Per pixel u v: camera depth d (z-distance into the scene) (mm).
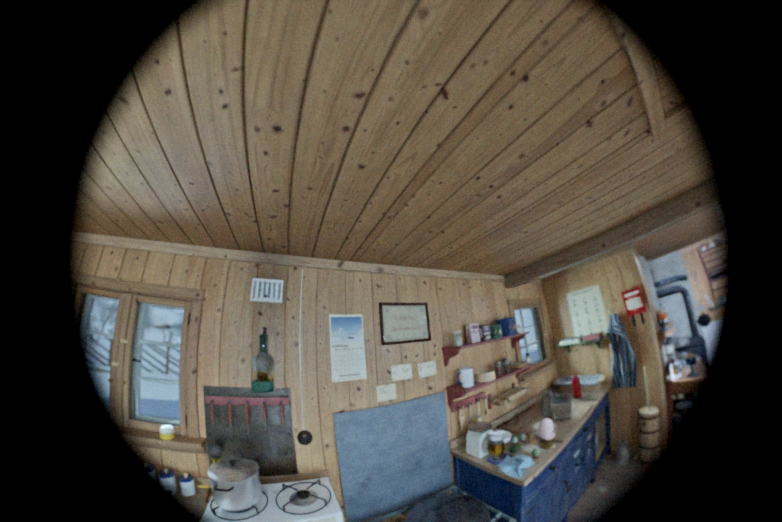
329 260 1337
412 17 268
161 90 264
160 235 805
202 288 935
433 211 941
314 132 504
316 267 1284
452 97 440
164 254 864
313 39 287
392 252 1329
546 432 948
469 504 786
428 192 803
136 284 722
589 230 1211
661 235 1402
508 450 1031
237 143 478
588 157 600
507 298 2057
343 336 1224
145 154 392
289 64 324
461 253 1437
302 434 885
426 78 393
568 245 1464
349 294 1342
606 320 1716
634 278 1505
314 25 261
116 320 614
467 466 1062
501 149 601
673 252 2201
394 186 756
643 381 1233
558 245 1440
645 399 1161
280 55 301
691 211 687
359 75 376
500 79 386
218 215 764
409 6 248
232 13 195
